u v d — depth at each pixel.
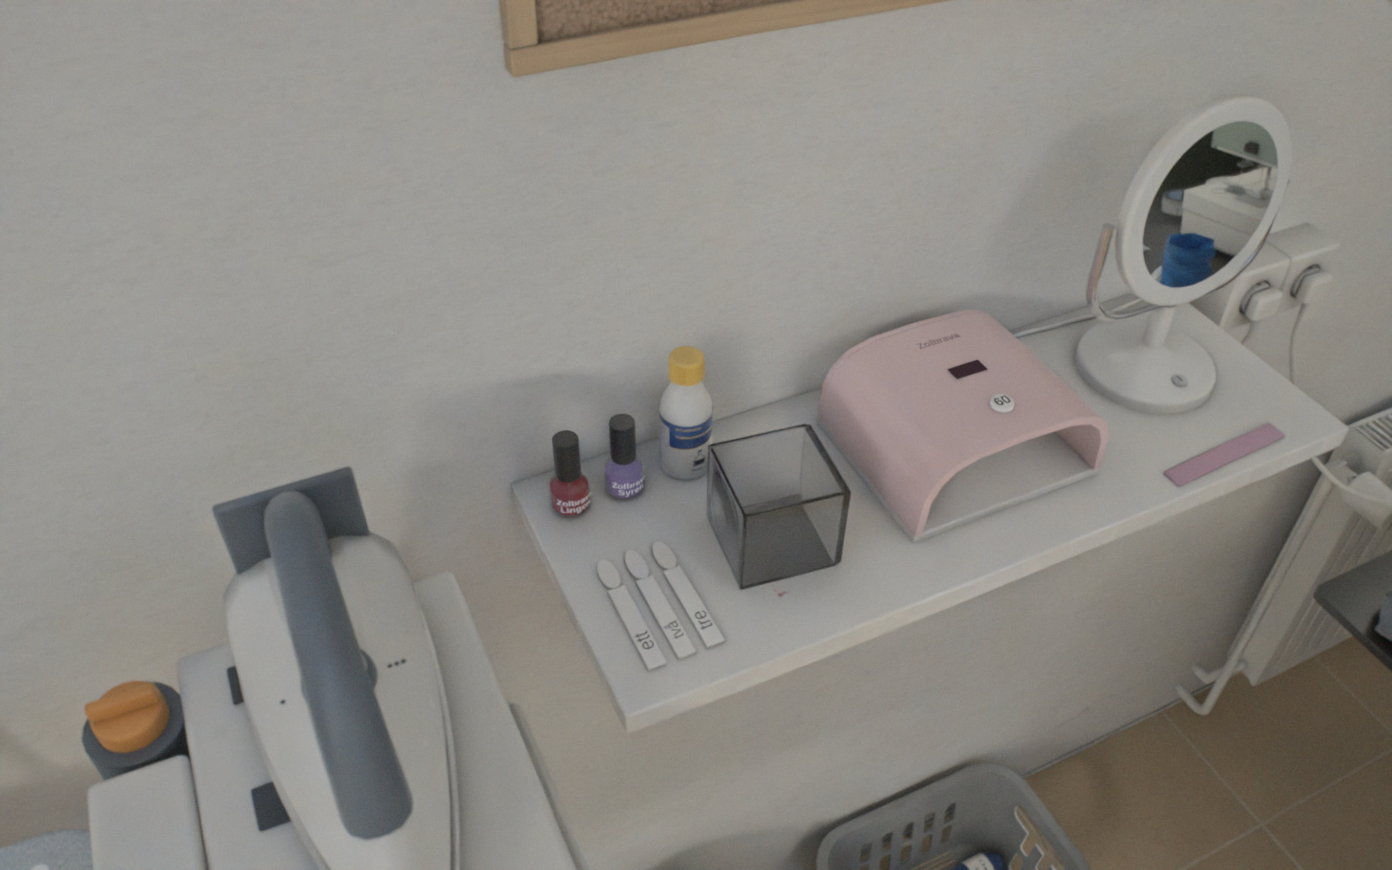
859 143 0.842
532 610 1.008
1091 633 1.571
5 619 0.766
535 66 0.673
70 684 0.827
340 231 0.702
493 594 0.972
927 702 1.473
